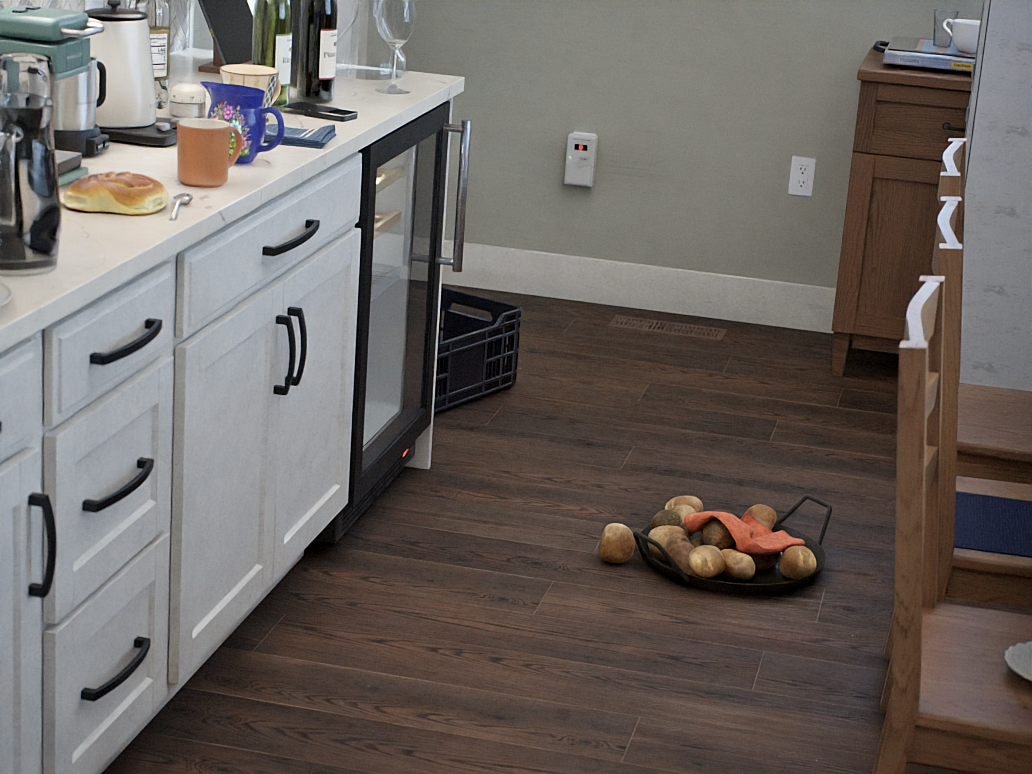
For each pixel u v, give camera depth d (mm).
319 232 3805
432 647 3931
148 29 3685
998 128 4718
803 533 4643
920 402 2642
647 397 5525
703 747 3617
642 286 6363
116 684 3063
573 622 4088
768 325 6303
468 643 3960
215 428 3427
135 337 3016
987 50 4678
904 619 2726
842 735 3699
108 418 2959
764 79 6119
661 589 4279
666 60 6170
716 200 6252
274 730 3565
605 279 6383
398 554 4359
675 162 6248
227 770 3419
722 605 4222
